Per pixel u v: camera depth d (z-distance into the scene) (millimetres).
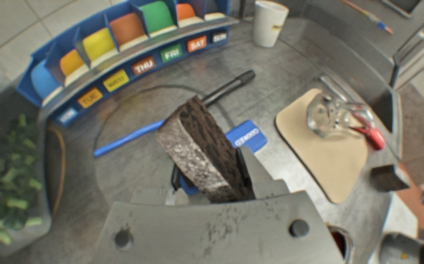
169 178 71
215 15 240
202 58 266
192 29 203
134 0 182
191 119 81
